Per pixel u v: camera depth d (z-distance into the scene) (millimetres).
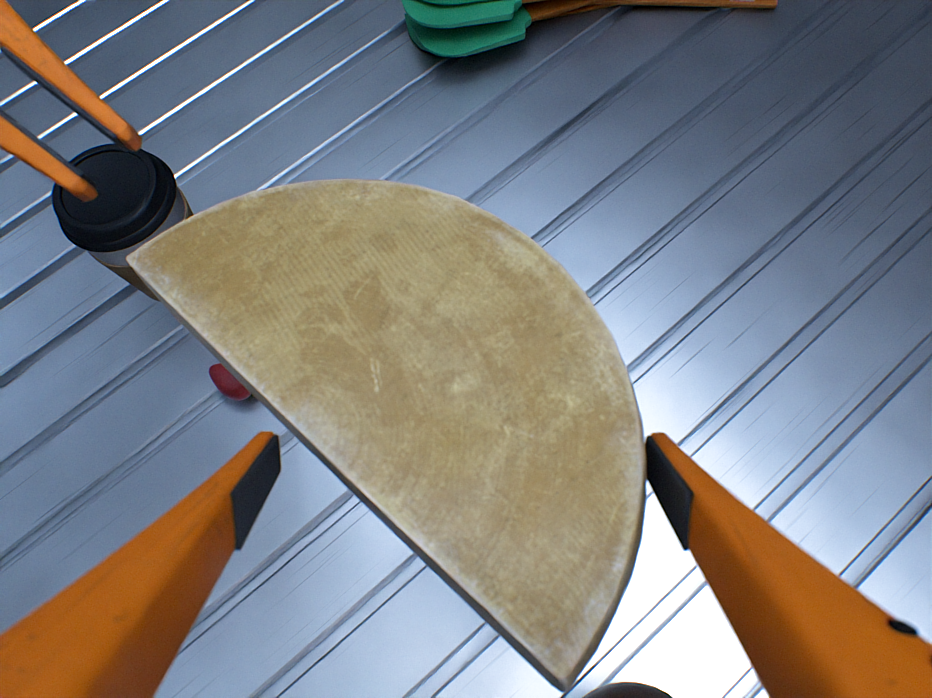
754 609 106
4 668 83
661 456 153
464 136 531
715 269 475
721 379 445
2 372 483
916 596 390
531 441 152
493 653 394
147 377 473
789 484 429
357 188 184
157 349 486
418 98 549
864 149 503
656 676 384
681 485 139
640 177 507
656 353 468
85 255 514
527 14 549
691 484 138
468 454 151
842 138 508
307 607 410
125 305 496
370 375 160
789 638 95
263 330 167
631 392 156
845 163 500
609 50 554
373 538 422
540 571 140
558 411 154
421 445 152
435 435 153
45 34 605
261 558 422
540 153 535
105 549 431
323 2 596
